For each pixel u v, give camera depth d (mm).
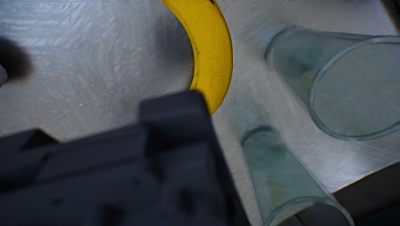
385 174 1440
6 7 251
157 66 278
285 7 262
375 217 1487
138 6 254
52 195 63
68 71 275
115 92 287
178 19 261
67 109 291
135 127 71
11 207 64
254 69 285
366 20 272
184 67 280
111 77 280
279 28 269
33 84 279
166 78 283
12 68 272
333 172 343
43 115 293
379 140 327
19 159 75
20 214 66
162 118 74
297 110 307
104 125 301
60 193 63
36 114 292
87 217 65
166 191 63
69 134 303
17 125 295
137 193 65
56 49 266
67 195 63
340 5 265
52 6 252
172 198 61
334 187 352
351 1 264
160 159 70
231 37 270
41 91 282
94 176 62
